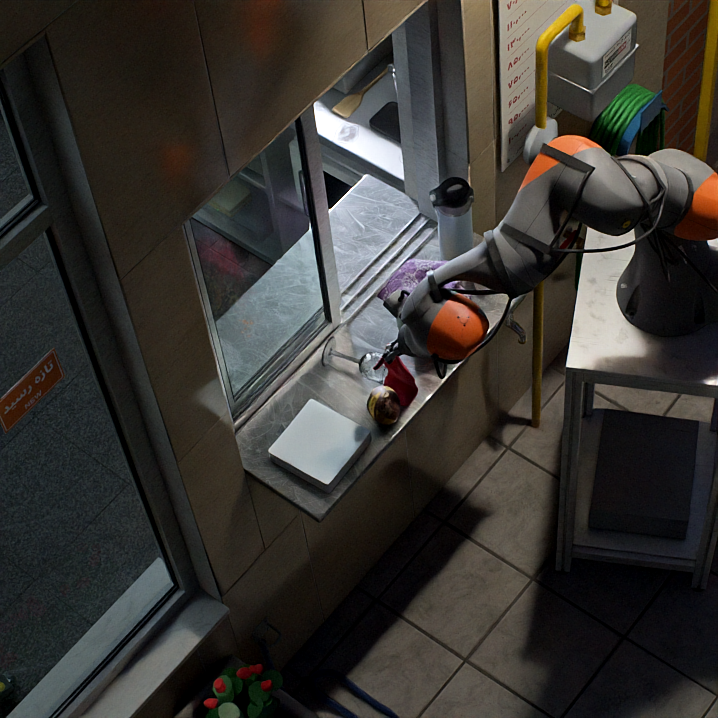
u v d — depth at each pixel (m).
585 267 3.786
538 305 4.236
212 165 2.859
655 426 4.385
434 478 4.518
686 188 3.269
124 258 2.778
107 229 2.696
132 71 2.539
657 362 3.612
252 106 2.869
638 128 4.141
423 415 4.226
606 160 3.041
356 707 4.225
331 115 4.263
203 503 3.465
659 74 4.416
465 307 3.132
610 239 3.831
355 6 2.980
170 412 3.163
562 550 4.315
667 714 4.147
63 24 2.346
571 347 3.652
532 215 3.075
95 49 2.436
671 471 4.297
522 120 3.797
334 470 3.483
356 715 4.194
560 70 3.682
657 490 4.266
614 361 3.621
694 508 4.339
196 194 2.863
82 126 2.505
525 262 3.074
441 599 4.401
